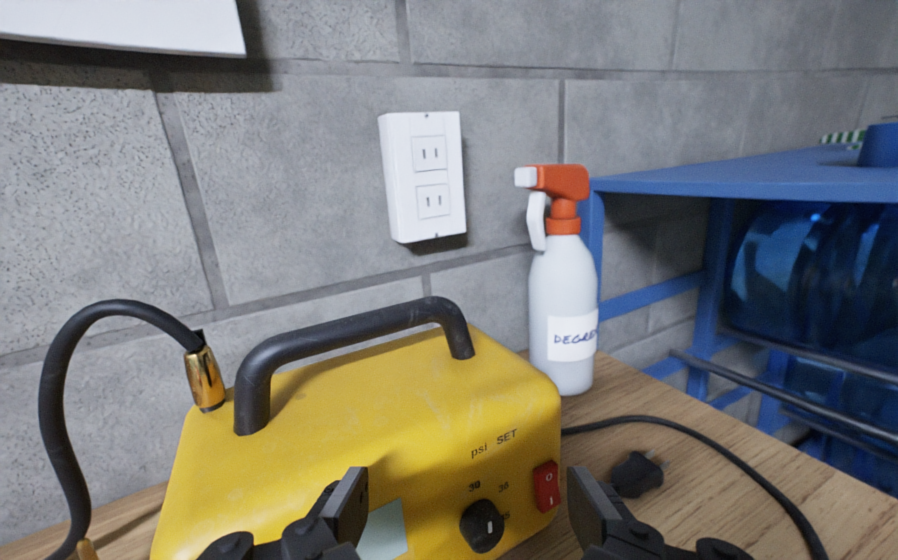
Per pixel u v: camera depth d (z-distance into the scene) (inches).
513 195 17.93
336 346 8.57
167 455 13.56
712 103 23.21
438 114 13.91
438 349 11.01
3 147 10.19
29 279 10.94
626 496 11.39
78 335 7.96
